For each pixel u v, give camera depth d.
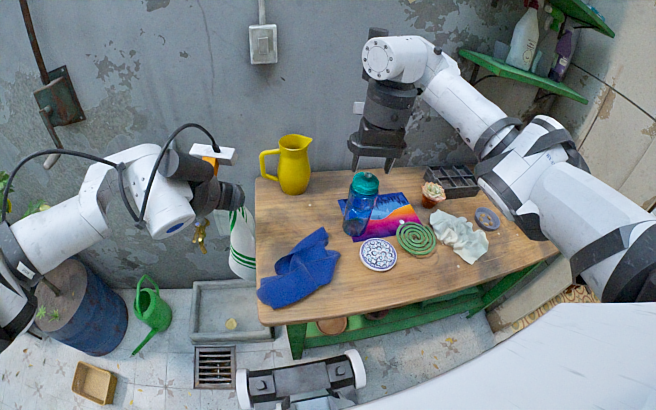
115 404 0.855
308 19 0.536
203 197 0.364
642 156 0.369
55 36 0.396
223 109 0.680
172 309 1.312
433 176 0.802
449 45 0.605
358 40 0.587
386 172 0.541
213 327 1.229
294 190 0.775
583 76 0.570
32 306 0.172
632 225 0.089
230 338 1.156
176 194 0.293
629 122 0.408
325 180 0.856
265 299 0.521
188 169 0.293
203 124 0.702
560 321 0.056
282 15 0.521
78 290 0.915
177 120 0.676
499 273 0.591
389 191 0.826
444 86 0.298
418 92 0.402
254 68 0.610
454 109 0.299
